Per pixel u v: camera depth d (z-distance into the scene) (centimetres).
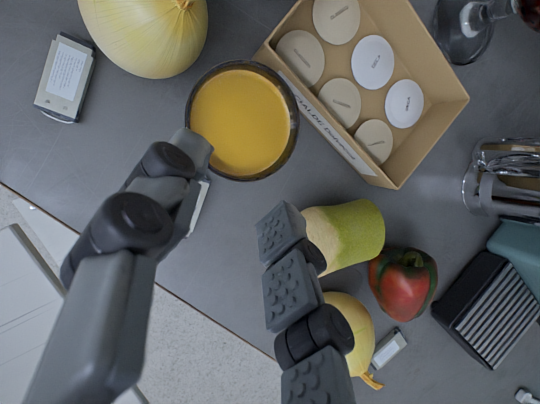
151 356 125.8
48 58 21.8
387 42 29.7
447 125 29.4
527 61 37.1
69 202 25.1
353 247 26.9
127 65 19.6
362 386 40.8
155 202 5.2
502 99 37.2
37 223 101.2
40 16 21.9
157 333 124.4
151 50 18.5
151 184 6.1
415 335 41.8
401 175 30.0
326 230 25.9
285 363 7.1
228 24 25.8
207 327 130.9
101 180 25.5
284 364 7.1
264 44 22.5
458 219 39.4
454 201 38.5
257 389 146.7
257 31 26.7
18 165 23.4
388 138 32.0
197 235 29.1
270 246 9.6
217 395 140.3
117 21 17.1
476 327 38.6
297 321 7.5
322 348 6.6
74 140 24.2
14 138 23.0
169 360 128.8
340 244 26.2
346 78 29.9
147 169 6.5
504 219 35.4
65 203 25.0
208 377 136.6
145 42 18.0
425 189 36.6
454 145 36.5
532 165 29.0
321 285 35.0
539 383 55.0
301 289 7.4
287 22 27.0
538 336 51.5
